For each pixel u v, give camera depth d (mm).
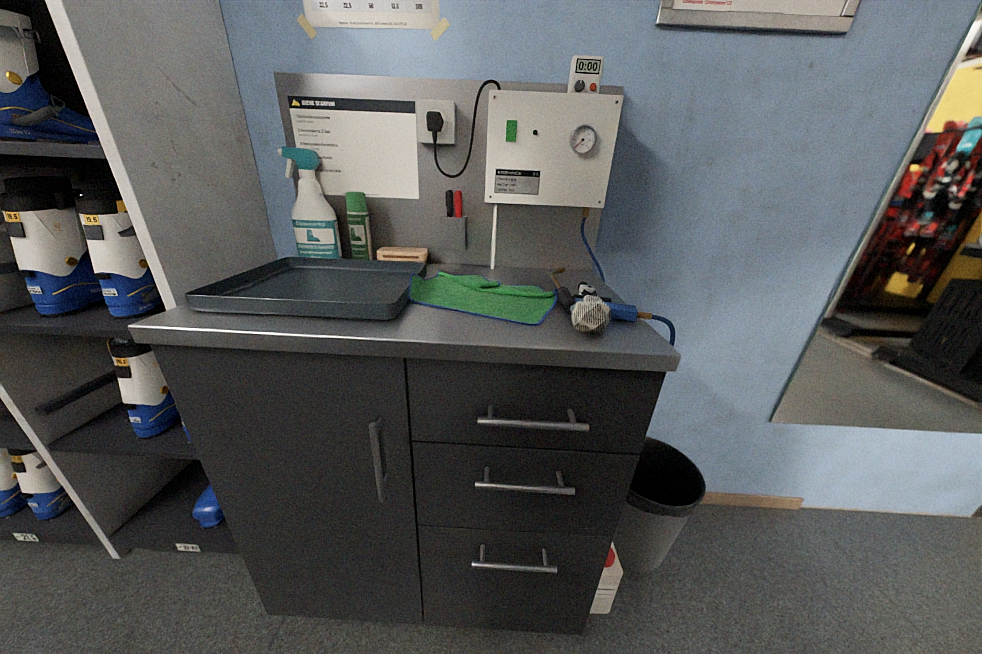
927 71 726
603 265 930
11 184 662
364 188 846
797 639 912
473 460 585
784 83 744
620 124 788
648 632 912
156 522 1034
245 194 819
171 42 618
